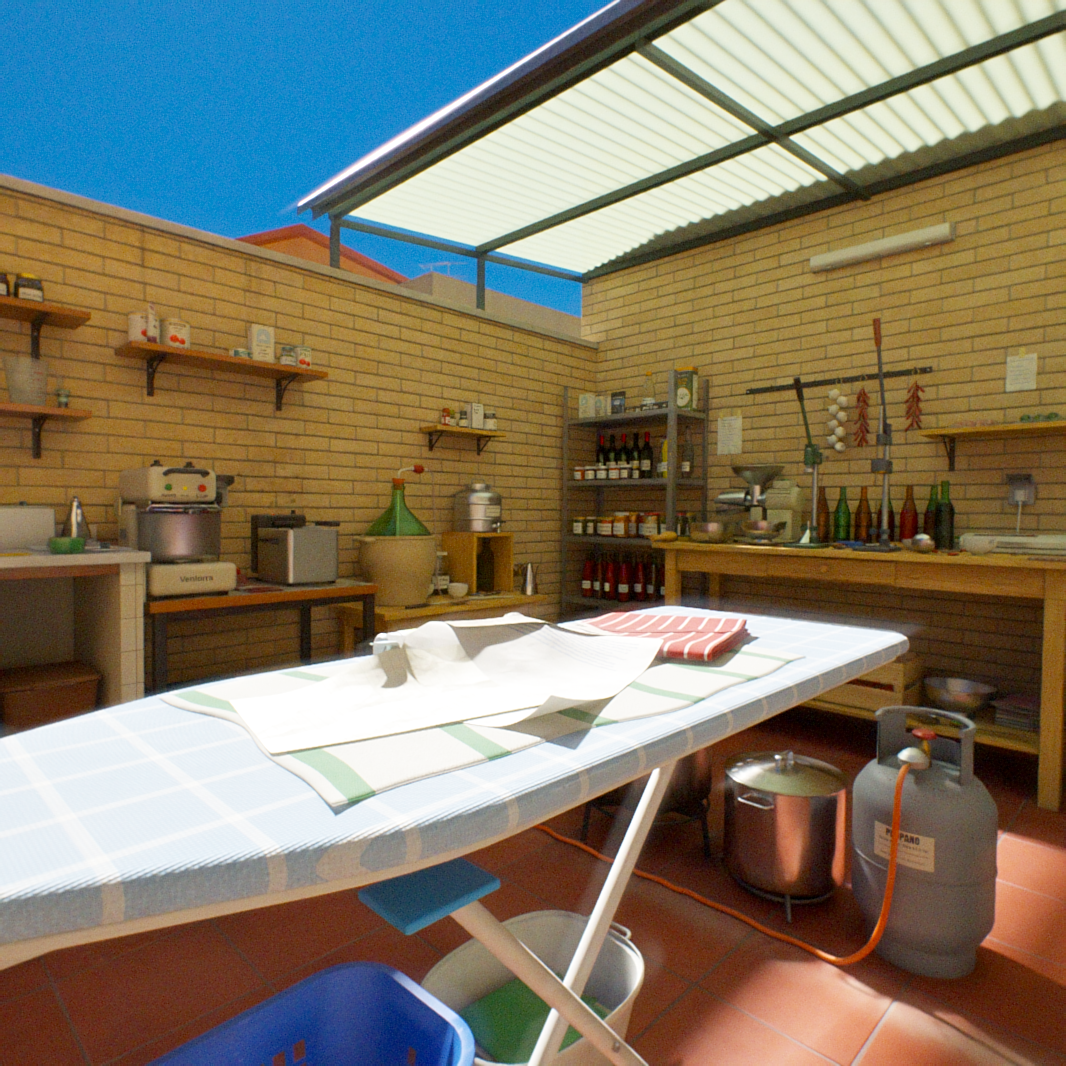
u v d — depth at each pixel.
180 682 2.633
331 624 3.216
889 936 1.577
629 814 2.350
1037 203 2.869
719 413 3.908
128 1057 1.294
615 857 2.058
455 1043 1.035
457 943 1.643
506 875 1.951
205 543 2.278
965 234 3.051
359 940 1.651
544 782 0.403
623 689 0.605
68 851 0.315
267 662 3.001
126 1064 1.277
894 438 3.267
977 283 3.020
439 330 3.611
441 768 0.416
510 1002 1.324
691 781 2.045
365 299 3.292
